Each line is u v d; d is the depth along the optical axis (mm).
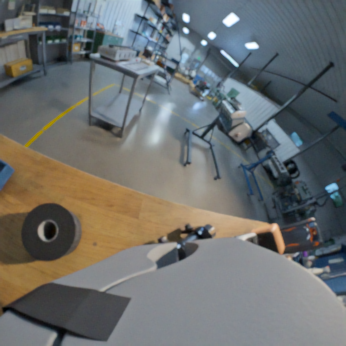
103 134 1256
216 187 1889
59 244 91
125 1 1523
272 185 4585
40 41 651
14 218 82
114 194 197
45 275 77
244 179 2772
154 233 198
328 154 4217
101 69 2117
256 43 3266
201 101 5020
